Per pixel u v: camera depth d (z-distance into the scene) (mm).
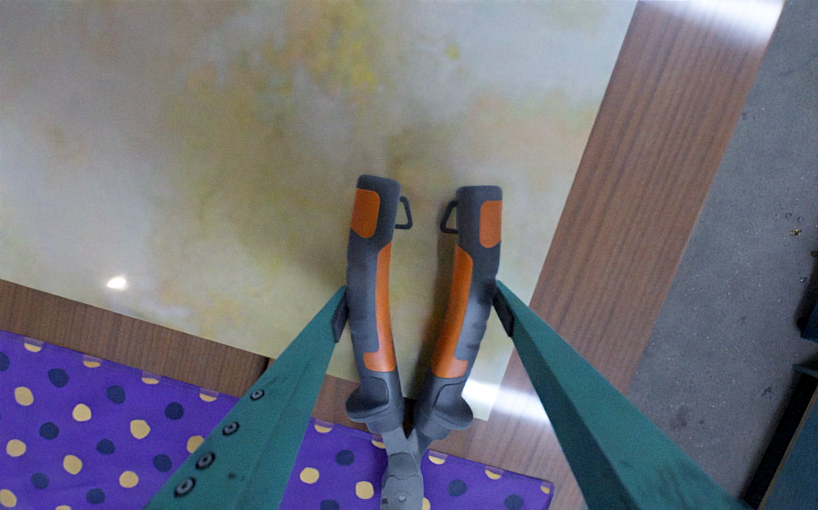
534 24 137
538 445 163
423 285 151
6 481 168
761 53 140
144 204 148
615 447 61
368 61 139
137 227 149
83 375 160
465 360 131
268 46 139
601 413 69
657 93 142
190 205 148
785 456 1055
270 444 67
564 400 76
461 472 164
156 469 166
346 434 163
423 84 140
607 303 154
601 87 140
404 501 152
